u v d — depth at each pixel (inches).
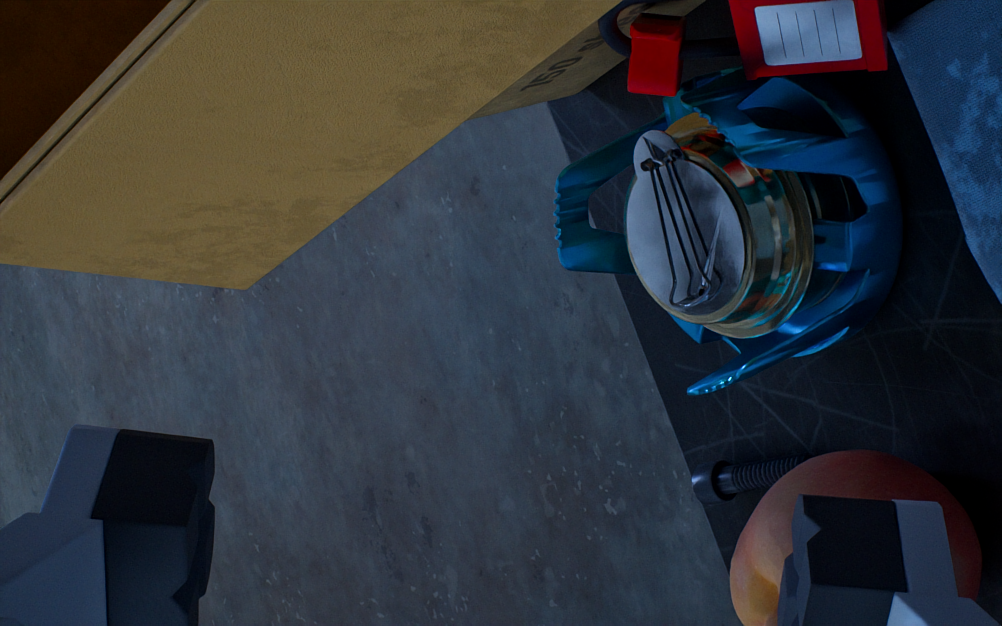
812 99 29.03
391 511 103.17
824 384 30.14
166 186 24.62
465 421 97.47
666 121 30.02
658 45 27.95
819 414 30.34
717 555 87.56
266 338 107.48
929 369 28.69
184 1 21.13
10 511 132.51
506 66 22.85
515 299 93.04
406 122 23.83
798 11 26.80
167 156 23.89
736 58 29.93
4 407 129.85
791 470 28.50
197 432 114.25
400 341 99.59
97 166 23.90
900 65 27.80
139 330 116.18
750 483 31.05
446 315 96.71
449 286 96.09
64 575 8.31
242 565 114.07
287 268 104.79
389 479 102.69
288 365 106.62
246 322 108.45
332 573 108.05
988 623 8.24
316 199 25.48
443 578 101.40
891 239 28.10
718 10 29.97
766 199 27.69
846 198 28.35
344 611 108.07
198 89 22.48
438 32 21.96
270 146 23.98
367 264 100.07
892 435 29.43
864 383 29.59
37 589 8.18
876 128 28.41
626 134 29.71
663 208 28.50
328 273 102.44
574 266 29.66
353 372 102.81
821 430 30.38
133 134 23.27
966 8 26.75
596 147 32.39
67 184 24.24
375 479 103.51
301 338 105.28
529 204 90.98
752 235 27.54
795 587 9.00
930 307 28.44
